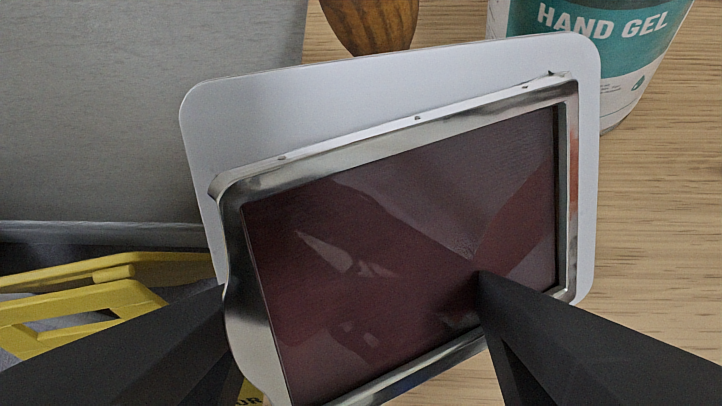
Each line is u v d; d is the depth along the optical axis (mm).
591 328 84
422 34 277
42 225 1096
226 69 530
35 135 699
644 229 226
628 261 223
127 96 590
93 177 835
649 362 71
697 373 67
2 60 529
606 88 196
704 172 230
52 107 622
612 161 239
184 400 99
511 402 102
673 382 65
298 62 512
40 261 1203
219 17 455
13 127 678
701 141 234
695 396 61
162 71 539
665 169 233
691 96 242
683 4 160
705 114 238
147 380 72
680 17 168
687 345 208
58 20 465
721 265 216
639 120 243
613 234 228
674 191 229
